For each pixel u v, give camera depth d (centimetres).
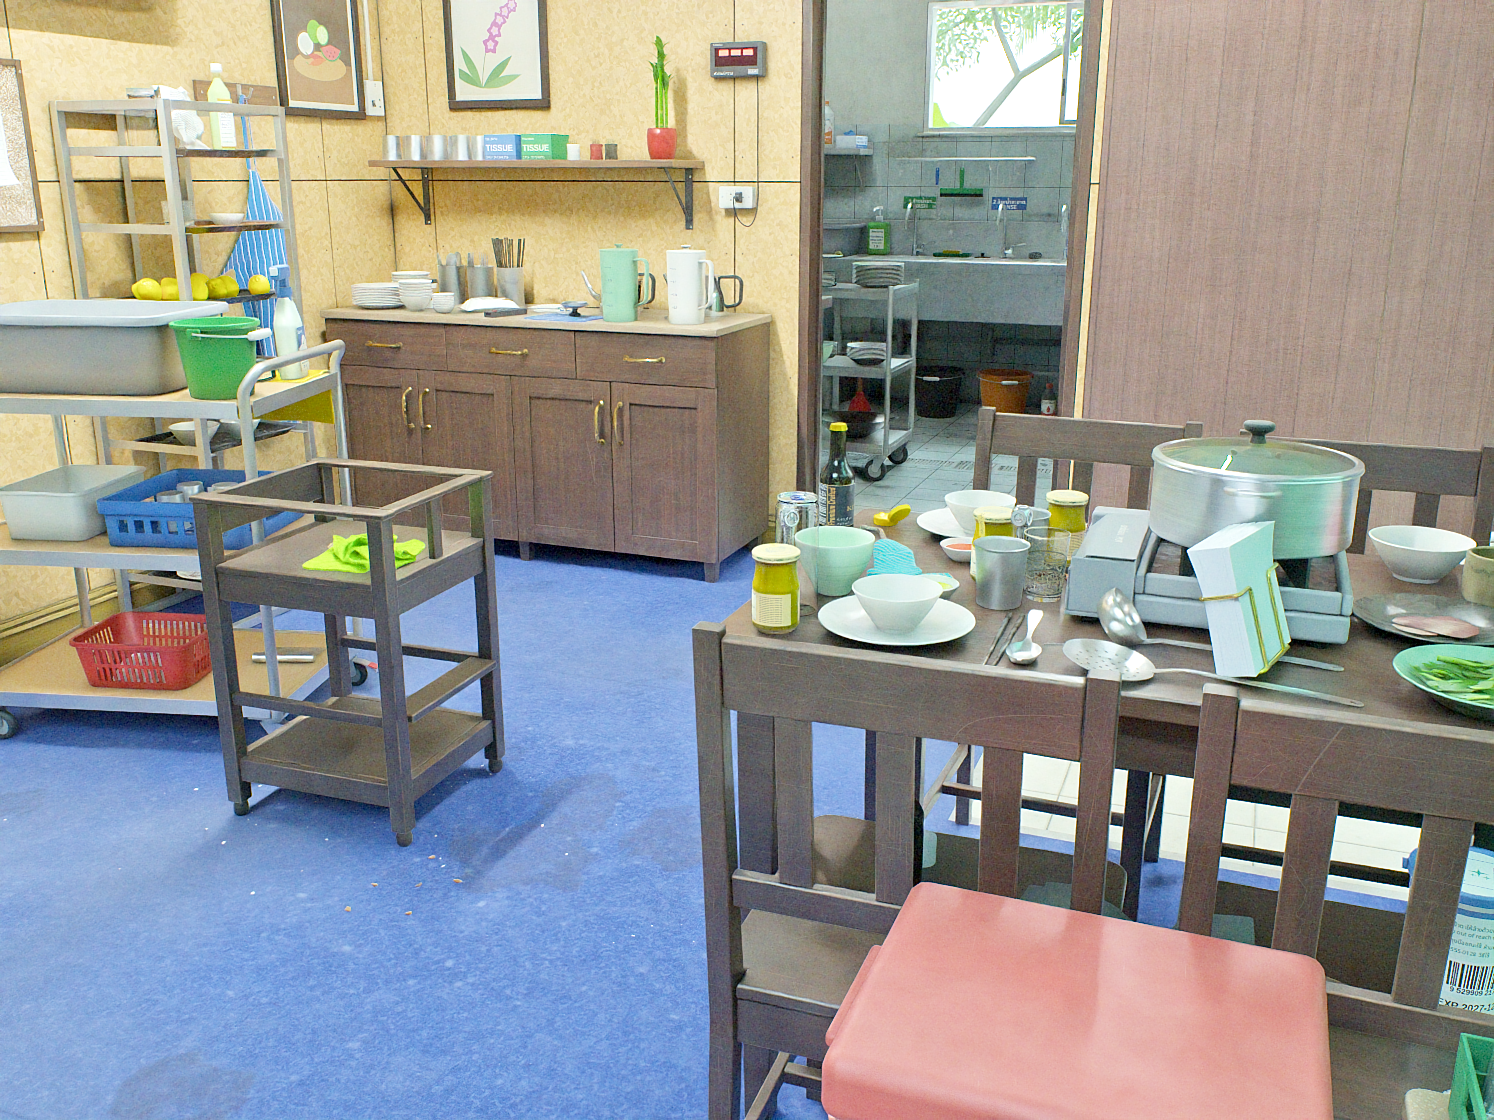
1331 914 158.7
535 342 432.8
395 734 256.6
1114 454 244.2
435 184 488.6
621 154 458.7
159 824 273.5
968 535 210.2
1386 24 366.0
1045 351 759.8
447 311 450.0
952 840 176.1
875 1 743.4
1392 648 161.9
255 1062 200.3
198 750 308.6
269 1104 191.3
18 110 345.8
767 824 173.6
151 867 256.5
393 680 253.3
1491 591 172.9
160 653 306.2
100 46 369.0
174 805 281.7
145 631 350.6
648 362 415.2
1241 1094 93.6
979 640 164.3
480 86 470.4
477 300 452.6
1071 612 170.1
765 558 162.7
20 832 270.0
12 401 286.8
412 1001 215.2
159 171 393.0
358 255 482.6
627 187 461.1
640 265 467.0
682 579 440.1
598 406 427.3
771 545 167.0
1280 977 107.3
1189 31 384.3
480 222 485.9
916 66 744.5
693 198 453.3
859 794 287.6
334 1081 196.2
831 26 755.9
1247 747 114.3
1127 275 408.2
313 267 460.6
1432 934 114.7
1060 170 731.0
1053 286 680.0
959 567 194.9
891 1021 101.6
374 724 258.7
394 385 457.6
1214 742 114.9
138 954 227.9
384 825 273.3
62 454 340.7
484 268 473.2
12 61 342.2
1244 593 147.2
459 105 474.1
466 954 228.2
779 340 455.4
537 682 350.5
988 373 735.2
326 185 462.9
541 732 319.1
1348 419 396.0
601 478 437.1
